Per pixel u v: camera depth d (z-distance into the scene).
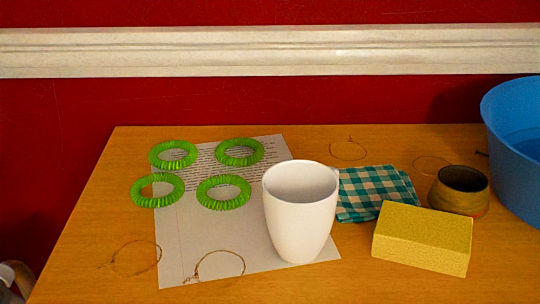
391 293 0.581
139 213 0.705
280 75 0.855
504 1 0.798
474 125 0.891
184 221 0.689
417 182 0.755
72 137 0.926
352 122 0.906
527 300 0.570
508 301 0.569
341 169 0.783
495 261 0.620
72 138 0.927
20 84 0.876
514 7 0.803
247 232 0.669
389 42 0.811
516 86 0.774
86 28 0.821
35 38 0.810
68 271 0.616
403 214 0.639
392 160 0.804
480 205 0.649
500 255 0.628
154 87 0.876
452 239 0.600
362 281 0.596
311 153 0.824
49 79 0.870
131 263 0.626
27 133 0.923
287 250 0.595
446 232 0.610
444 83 0.867
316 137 0.865
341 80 0.866
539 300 0.569
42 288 0.594
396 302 0.570
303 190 0.635
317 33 0.802
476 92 0.875
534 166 0.609
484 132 0.871
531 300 0.570
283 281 0.598
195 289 0.590
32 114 0.904
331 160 0.807
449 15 0.810
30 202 0.999
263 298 0.577
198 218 0.694
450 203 0.652
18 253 1.065
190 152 0.806
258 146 0.817
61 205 1.002
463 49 0.818
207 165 0.800
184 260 0.628
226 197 0.731
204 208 0.711
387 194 0.725
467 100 0.883
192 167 0.796
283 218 0.565
